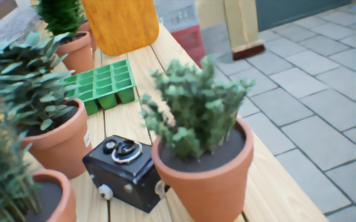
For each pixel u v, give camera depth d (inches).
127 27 44.81
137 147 19.41
